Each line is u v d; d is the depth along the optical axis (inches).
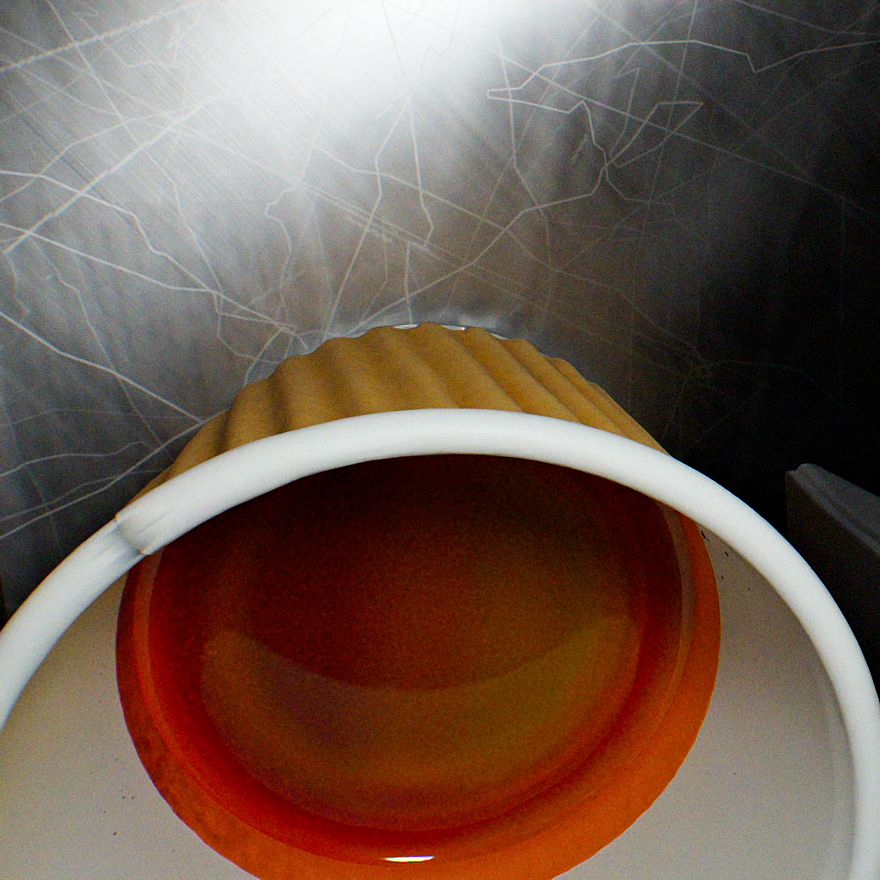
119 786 5.03
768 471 6.76
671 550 5.89
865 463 6.87
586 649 5.91
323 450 3.73
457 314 6.26
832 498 4.92
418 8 5.97
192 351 6.02
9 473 5.93
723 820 5.25
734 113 6.38
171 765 5.46
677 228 6.42
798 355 6.68
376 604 5.66
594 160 6.27
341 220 6.06
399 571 5.66
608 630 5.92
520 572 5.78
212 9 5.78
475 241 6.22
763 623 4.90
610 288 6.40
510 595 5.79
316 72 5.92
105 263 5.87
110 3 5.68
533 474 5.71
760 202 6.49
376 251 6.12
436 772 5.86
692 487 4.00
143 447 6.04
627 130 6.28
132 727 5.26
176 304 5.97
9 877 4.12
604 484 5.79
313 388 4.79
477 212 6.19
